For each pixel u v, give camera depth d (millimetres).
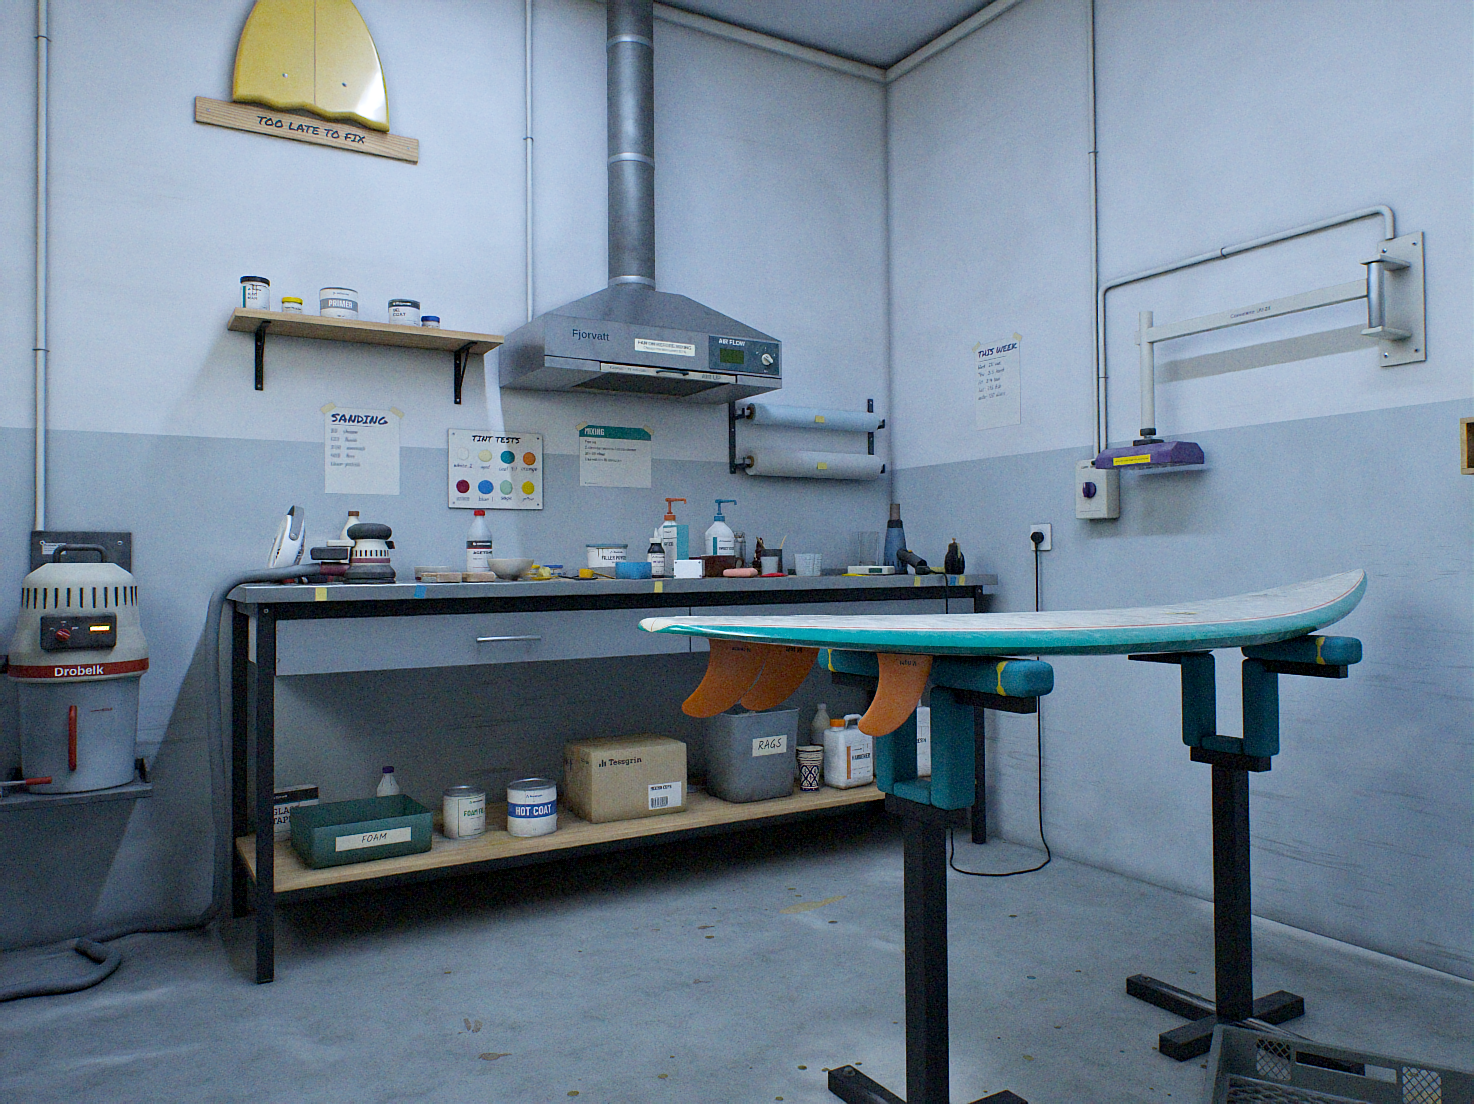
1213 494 2903
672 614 2938
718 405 3702
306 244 3015
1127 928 2697
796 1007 2235
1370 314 2418
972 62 3717
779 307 3843
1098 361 3241
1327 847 2630
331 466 3035
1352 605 2085
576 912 2856
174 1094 1888
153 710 2793
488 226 3291
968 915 2806
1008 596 3560
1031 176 3478
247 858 2632
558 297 3405
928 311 3911
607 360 3051
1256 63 2800
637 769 3018
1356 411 2573
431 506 3180
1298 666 1974
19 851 2636
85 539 2713
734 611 3042
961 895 2974
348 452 3060
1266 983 2341
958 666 1584
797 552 3860
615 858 3377
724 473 3708
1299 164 2698
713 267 3704
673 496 3603
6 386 2644
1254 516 2800
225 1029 2152
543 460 3366
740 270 3761
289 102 2955
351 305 2925
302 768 2978
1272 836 2754
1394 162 2499
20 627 2464
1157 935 2645
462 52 3260
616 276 3334
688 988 2340
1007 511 3565
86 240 2739
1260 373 2787
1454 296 2387
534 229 3368
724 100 3742
